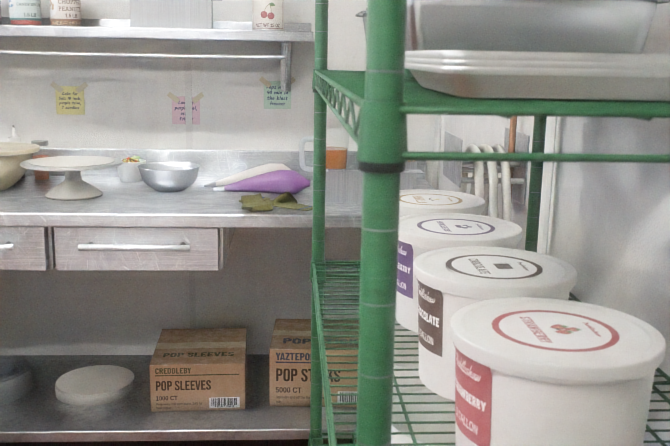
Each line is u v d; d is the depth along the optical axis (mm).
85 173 2889
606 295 1351
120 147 2902
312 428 1678
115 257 2291
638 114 511
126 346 3063
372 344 535
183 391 2547
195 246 2298
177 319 3052
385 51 494
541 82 596
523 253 1072
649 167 1193
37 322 3022
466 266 1000
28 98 2847
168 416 2523
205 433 2438
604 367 678
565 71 587
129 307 3031
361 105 511
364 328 536
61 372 2850
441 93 682
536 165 1585
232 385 2558
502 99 608
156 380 2531
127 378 2712
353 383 2593
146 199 2465
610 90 604
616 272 1310
